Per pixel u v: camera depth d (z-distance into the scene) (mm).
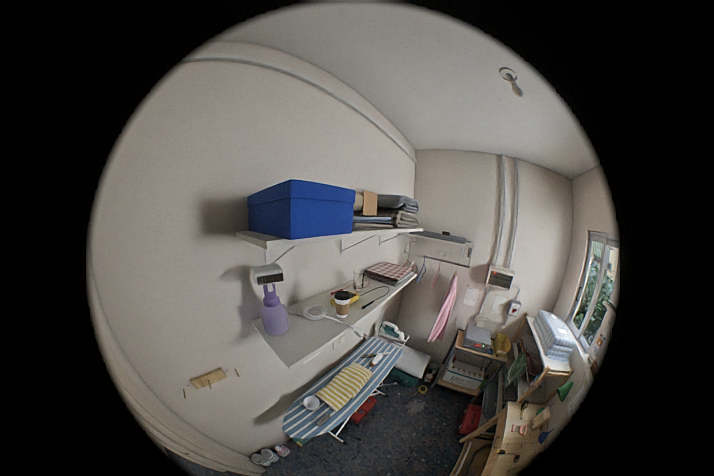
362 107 741
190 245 339
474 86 318
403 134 1204
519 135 495
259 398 619
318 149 630
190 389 304
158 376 184
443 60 227
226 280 466
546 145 341
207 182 333
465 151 1178
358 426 1130
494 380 1284
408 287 1968
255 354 597
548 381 383
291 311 675
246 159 411
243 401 533
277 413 734
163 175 194
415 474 483
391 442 917
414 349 1909
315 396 800
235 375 509
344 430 1076
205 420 311
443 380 1502
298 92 424
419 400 1404
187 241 328
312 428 575
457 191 1372
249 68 199
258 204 397
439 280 1703
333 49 267
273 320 596
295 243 344
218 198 382
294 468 551
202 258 382
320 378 1046
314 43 208
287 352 448
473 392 1203
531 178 780
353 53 301
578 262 428
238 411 498
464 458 429
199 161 282
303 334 543
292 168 567
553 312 759
